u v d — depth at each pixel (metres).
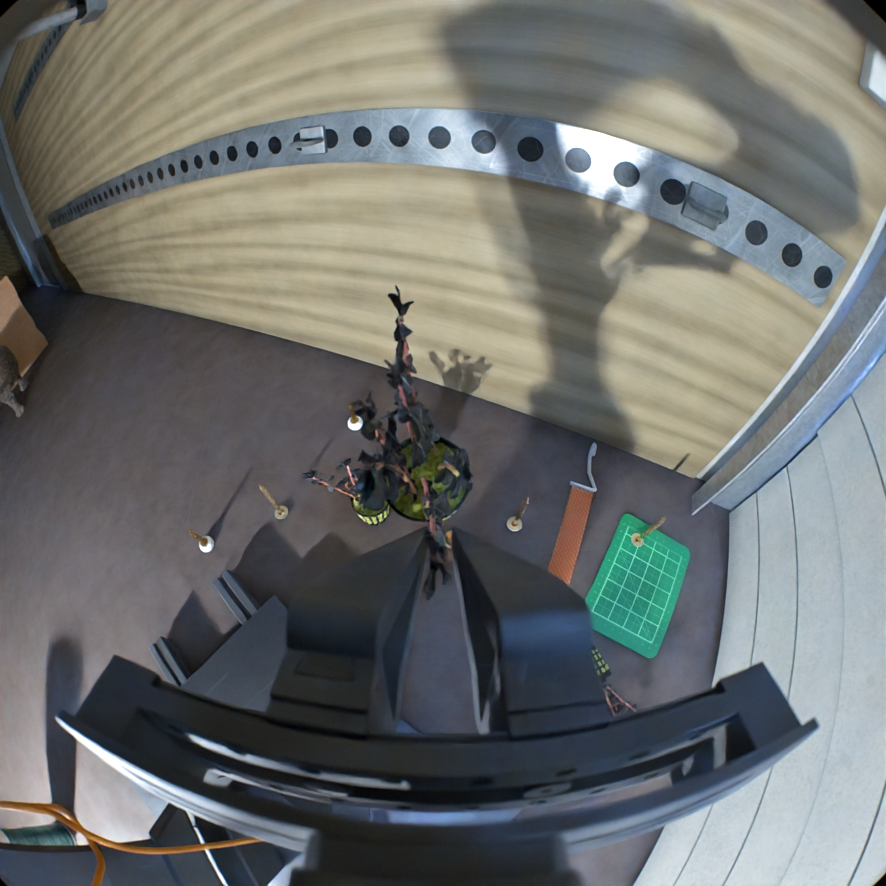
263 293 0.610
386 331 0.574
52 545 0.406
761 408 0.374
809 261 0.202
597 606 0.416
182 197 0.463
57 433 0.555
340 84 0.263
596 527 0.482
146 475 0.508
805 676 0.185
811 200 0.160
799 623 0.233
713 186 0.215
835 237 0.166
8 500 0.438
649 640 0.384
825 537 0.242
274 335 0.702
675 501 0.504
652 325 0.375
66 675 0.284
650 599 0.416
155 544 0.440
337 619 0.065
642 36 0.132
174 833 0.103
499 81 0.225
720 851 0.119
